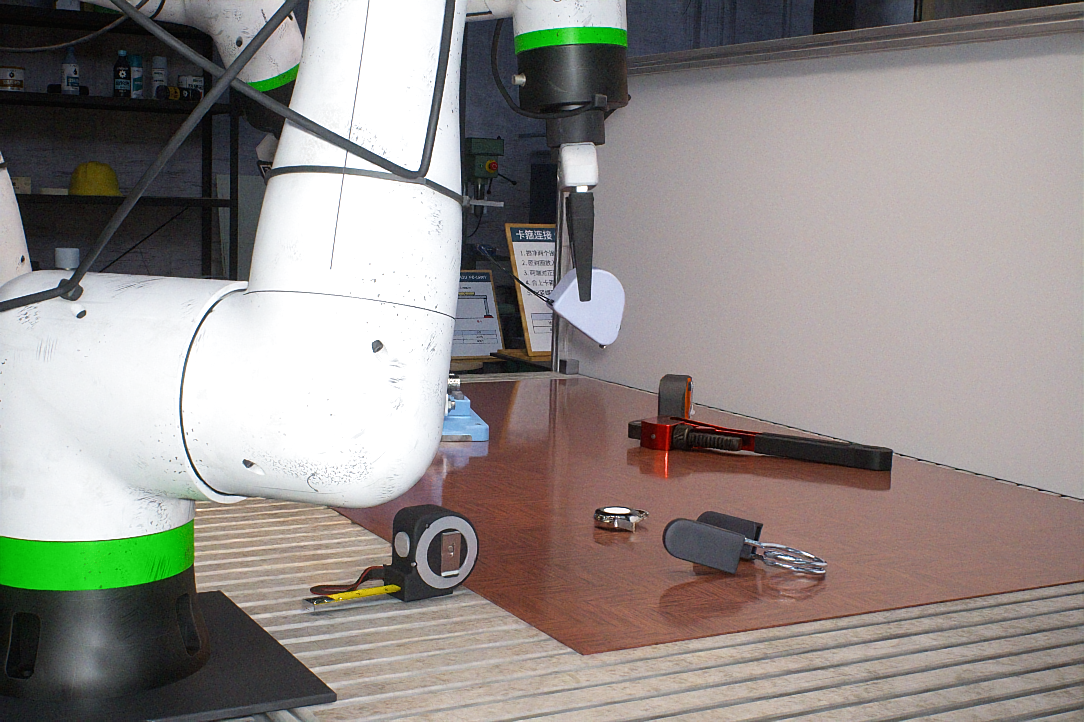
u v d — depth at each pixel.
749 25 7.809
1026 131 1.755
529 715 0.944
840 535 1.466
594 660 1.054
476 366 4.775
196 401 0.819
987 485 1.754
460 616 1.152
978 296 1.831
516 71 7.170
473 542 1.217
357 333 0.800
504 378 2.621
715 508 1.574
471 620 1.153
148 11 1.808
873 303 2.002
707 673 1.034
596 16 1.273
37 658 0.866
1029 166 1.752
